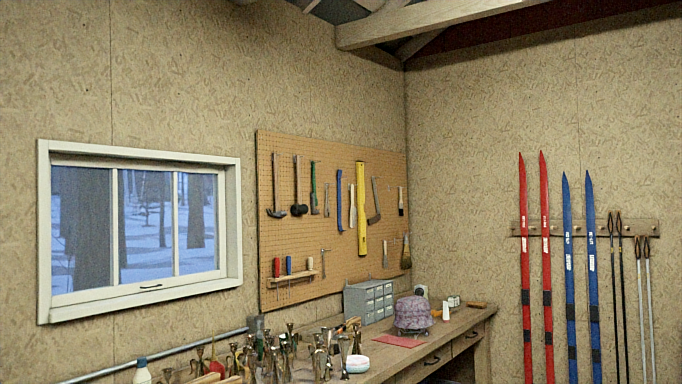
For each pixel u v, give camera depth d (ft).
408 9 9.376
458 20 8.972
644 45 9.947
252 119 8.159
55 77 5.604
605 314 10.243
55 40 5.626
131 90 6.369
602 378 10.260
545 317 10.601
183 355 6.837
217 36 7.616
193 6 7.262
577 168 10.570
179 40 7.026
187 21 7.159
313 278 9.180
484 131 11.680
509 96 11.376
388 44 12.365
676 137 9.630
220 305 7.416
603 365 10.252
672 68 9.687
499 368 11.407
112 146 6.078
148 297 6.321
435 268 12.303
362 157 10.815
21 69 5.322
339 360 7.532
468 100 11.907
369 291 9.835
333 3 10.061
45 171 5.430
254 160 8.152
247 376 6.152
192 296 7.003
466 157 11.910
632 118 10.035
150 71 6.613
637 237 9.810
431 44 12.461
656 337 9.760
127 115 6.305
